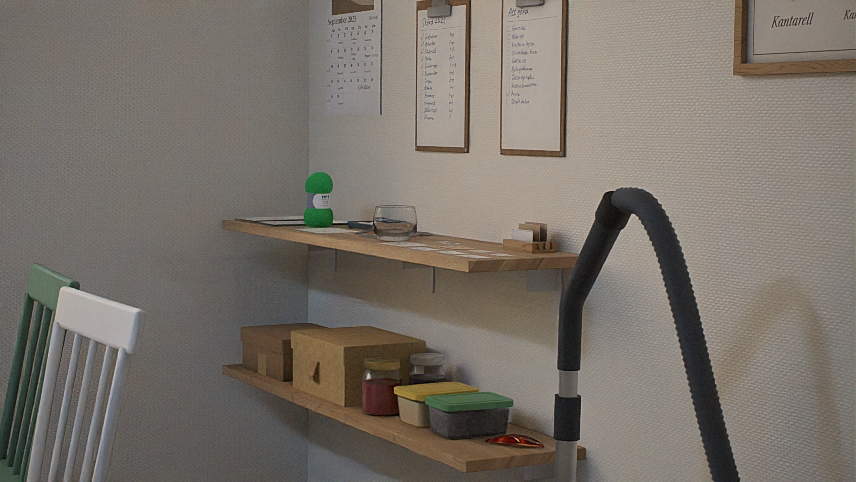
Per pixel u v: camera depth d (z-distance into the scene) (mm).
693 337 2220
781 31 2358
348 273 3742
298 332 3445
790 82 2351
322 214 3505
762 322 2423
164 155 3745
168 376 3789
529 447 2859
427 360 3204
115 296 3711
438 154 3330
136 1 3684
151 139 3726
